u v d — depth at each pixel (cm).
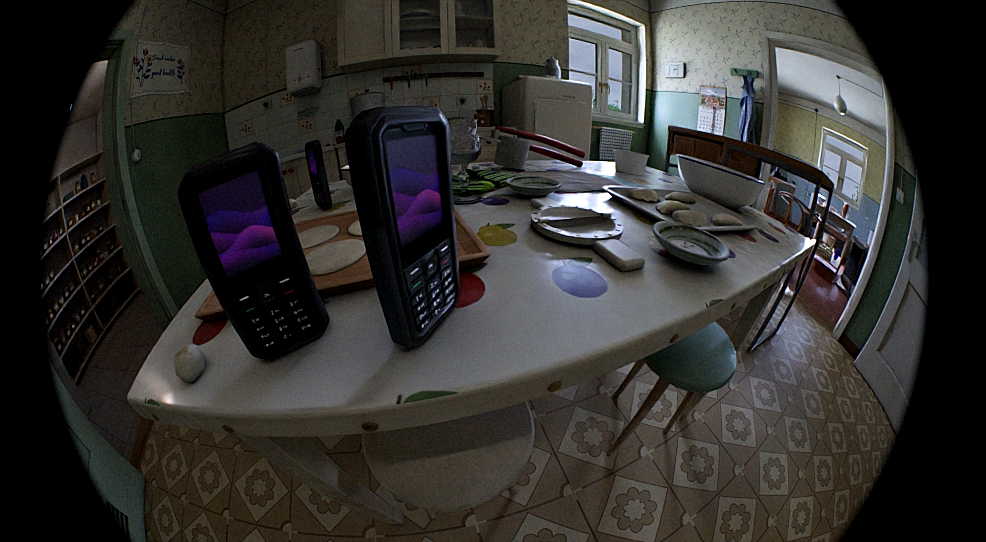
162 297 79.6
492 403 14.1
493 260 24.7
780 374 75.2
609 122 236.4
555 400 90.5
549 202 36.7
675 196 42.5
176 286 94.3
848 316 62.5
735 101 134.2
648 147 260.1
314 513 49.9
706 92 159.5
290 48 117.5
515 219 33.9
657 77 208.9
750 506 34.8
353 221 34.1
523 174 59.0
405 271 12.8
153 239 73.7
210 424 9.8
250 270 11.3
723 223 32.2
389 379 13.5
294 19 114.7
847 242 100.3
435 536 50.4
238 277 10.9
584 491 60.2
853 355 52.4
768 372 79.1
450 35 142.5
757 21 66.0
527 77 149.8
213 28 72.7
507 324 17.3
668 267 22.9
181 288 99.1
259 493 49.0
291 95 139.5
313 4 113.0
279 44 122.6
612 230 28.3
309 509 50.6
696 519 41.2
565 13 167.0
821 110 141.7
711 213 39.4
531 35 176.0
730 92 134.9
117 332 84.7
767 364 83.2
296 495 53.4
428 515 51.8
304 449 25.8
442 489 31.0
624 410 83.1
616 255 22.9
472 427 40.3
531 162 78.5
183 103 78.3
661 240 23.5
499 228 31.3
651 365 49.7
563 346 15.4
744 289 19.2
